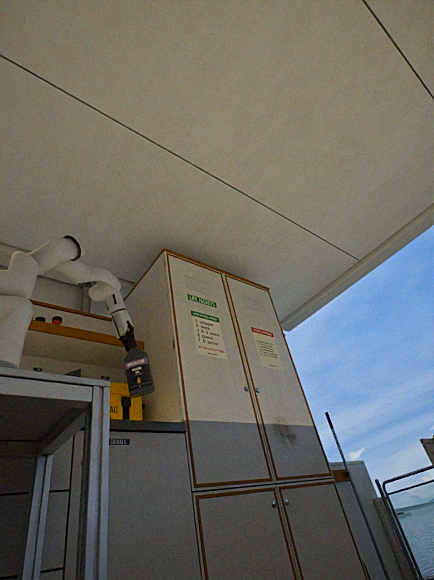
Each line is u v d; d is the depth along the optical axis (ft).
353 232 8.101
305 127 5.799
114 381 6.128
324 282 9.470
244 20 4.462
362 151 6.391
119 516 3.360
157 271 6.455
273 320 7.407
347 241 8.313
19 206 5.906
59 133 5.108
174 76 4.816
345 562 4.714
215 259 7.905
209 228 7.142
